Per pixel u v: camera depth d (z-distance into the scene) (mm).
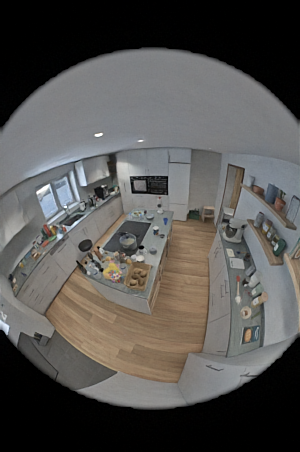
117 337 1157
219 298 1173
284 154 280
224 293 1084
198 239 2951
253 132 296
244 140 534
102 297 1756
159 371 650
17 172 395
